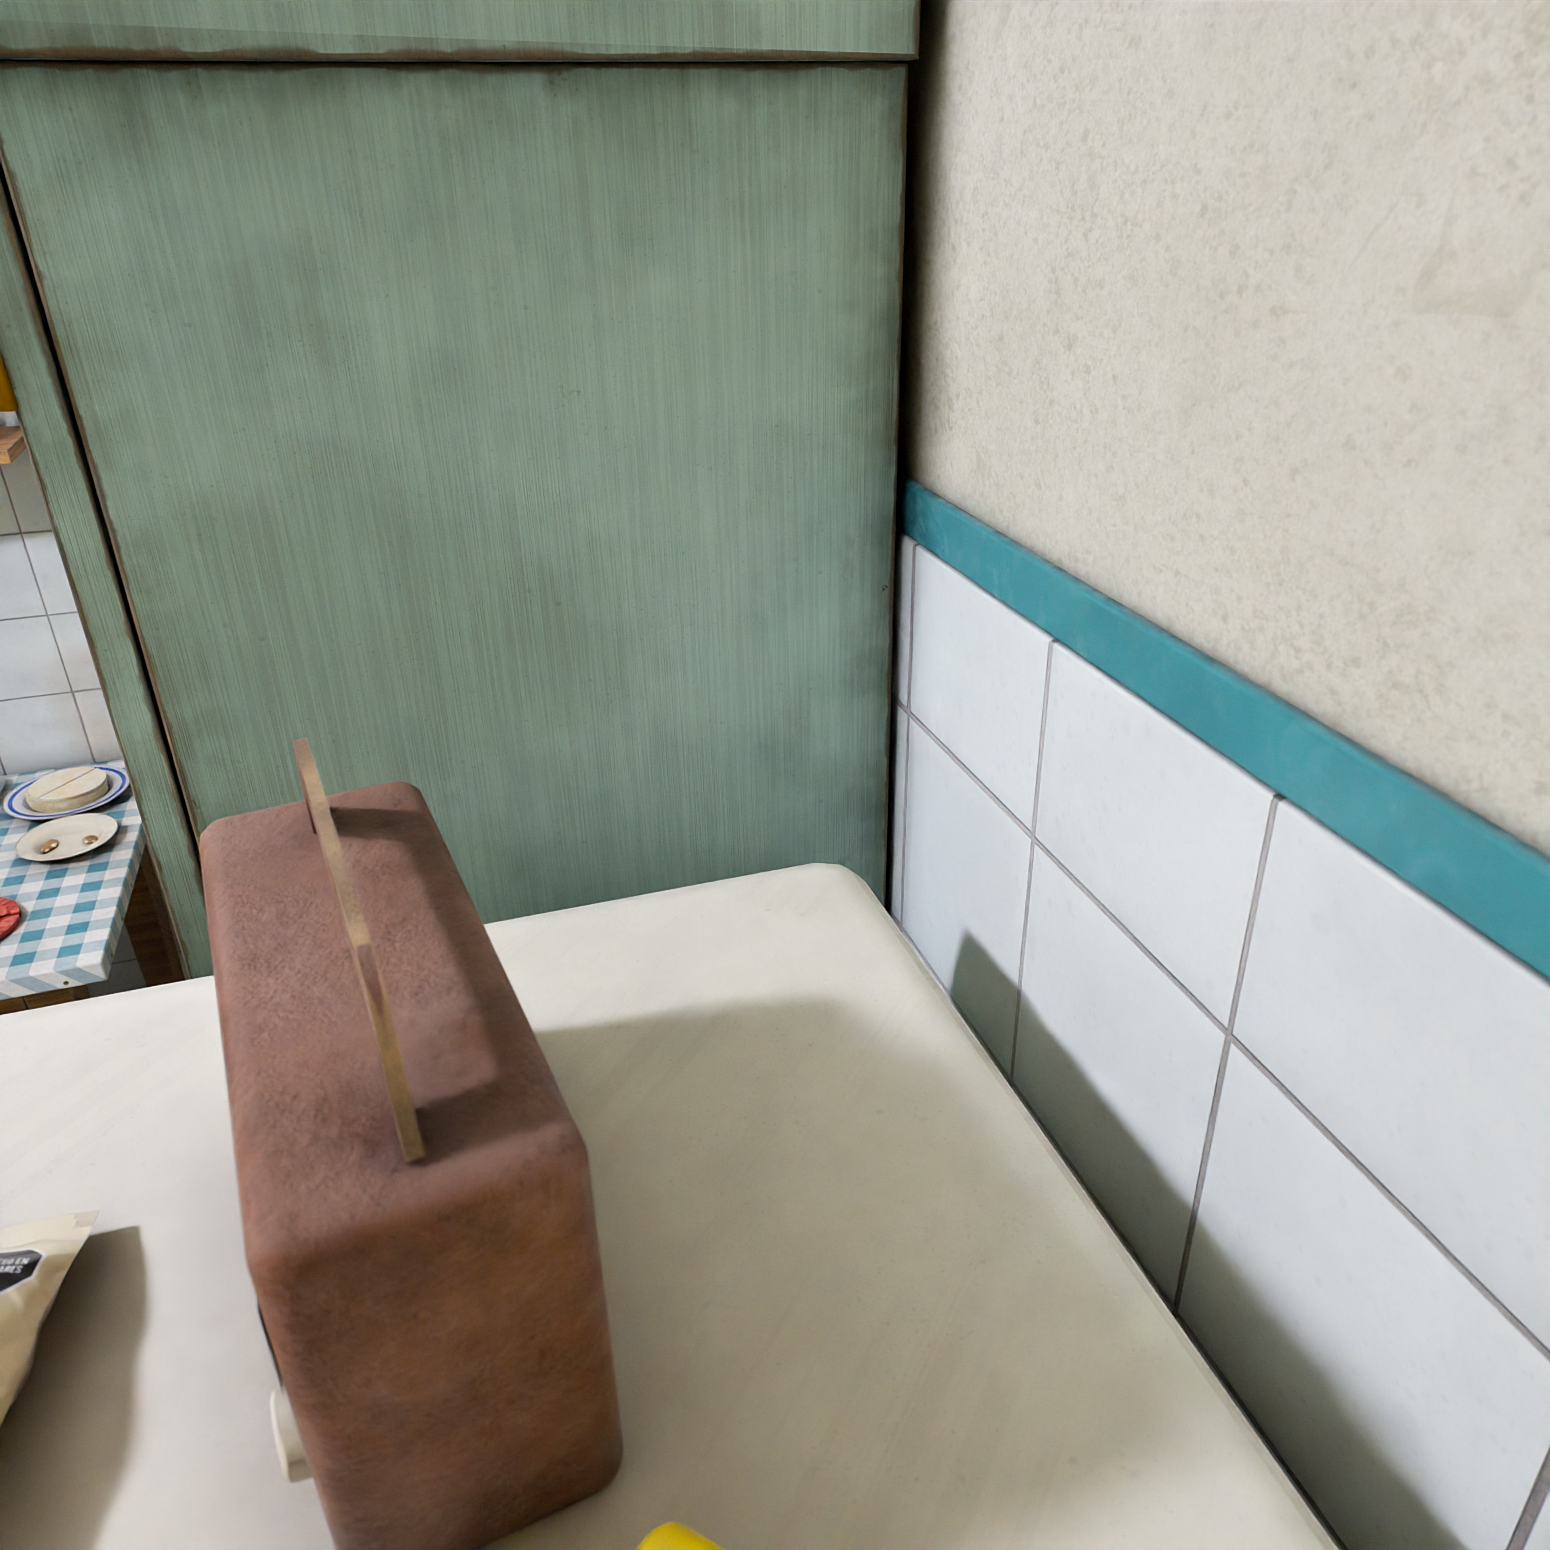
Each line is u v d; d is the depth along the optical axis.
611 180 0.547
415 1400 0.284
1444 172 0.314
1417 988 0.356
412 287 0.541
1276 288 0.378
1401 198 0.328
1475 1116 0.343
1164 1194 0.513
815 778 0.722
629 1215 0.418
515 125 0.526
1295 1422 0.450
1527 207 0.294
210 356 0.529
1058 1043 0.586
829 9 0.534
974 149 0.544
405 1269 0.266
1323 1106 0.405
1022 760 0.575
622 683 0.657
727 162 0.558
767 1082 0.475
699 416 0.606
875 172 0.580
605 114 0.535
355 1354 0.270
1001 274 0.538
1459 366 0.319
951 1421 0.350
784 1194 0.425
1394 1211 0.381
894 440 0.643
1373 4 0.327
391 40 0.490
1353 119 0.339
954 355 0.594
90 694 2.274
